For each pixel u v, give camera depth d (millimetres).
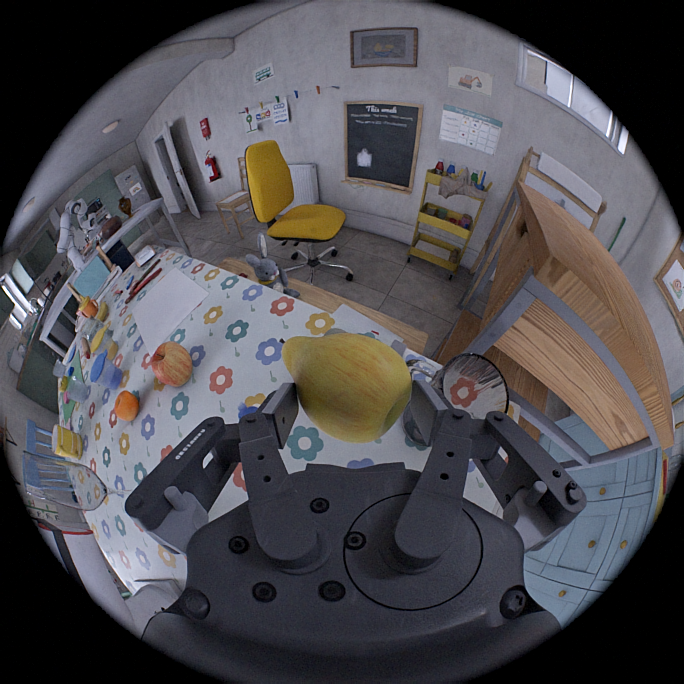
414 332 706
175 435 250
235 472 231
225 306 387
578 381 176
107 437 221
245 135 1302
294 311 372
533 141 441
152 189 2703
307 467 56
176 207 3015
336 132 1104
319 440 260
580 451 205
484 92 342
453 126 703
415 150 1000
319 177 1577
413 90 570
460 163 925
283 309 376
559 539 238
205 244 1977
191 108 868
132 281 503
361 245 1738
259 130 1225
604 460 139
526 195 272
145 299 429
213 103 861
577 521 219
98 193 1192
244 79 610
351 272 1426
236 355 327
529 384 557
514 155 627
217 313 378
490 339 249
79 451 167
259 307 381
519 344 237
